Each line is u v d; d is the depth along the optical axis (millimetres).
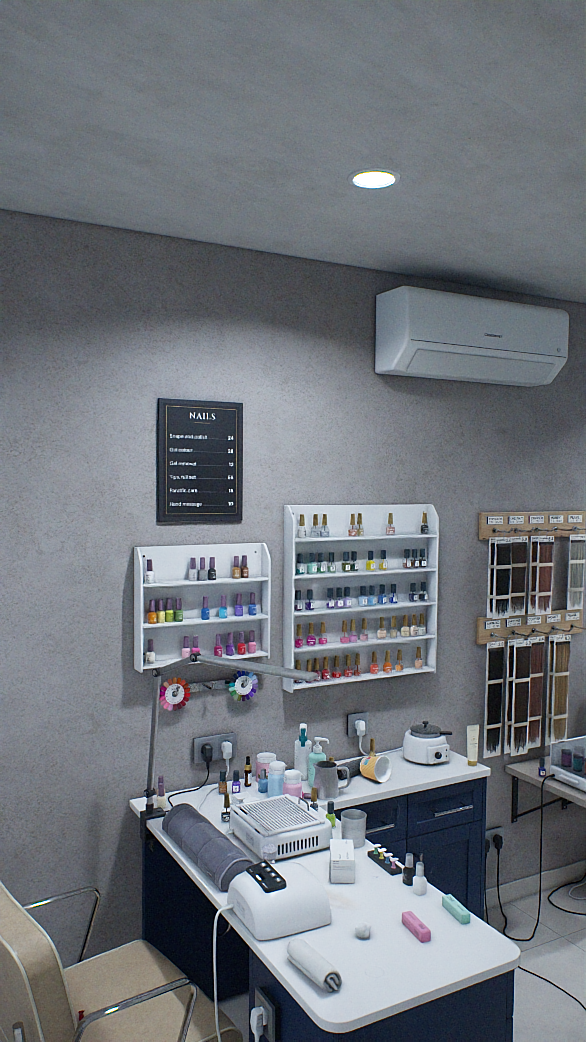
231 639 2742
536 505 3455
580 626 3594
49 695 2501
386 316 2941
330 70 1546
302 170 2047
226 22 1387
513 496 3388
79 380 2496
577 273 3027
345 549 2984
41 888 2519
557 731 3478
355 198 2246
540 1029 2672
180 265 2634
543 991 2872
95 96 1661
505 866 3475
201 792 2695
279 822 2280
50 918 2538
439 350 2930
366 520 3023
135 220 2456
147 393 2603
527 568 3448
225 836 2231
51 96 1662
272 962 1750
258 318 2779
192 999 1864
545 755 3558
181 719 2717
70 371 2481
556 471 3502
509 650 3365
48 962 1691
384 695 3119
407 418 3104
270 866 1968
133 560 2608
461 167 2017
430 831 2841
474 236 2583
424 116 1737
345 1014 1582
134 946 2307
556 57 1491
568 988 2890
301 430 2883
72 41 1452
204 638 2729
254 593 2779
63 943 2562
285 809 2370
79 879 2576
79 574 2527
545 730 3550
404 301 2846
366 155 1948
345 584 2992
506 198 2234
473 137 1840
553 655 3479
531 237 2588
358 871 2161
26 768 2479
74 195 2244
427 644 3178
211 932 2759
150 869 2640
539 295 3390
